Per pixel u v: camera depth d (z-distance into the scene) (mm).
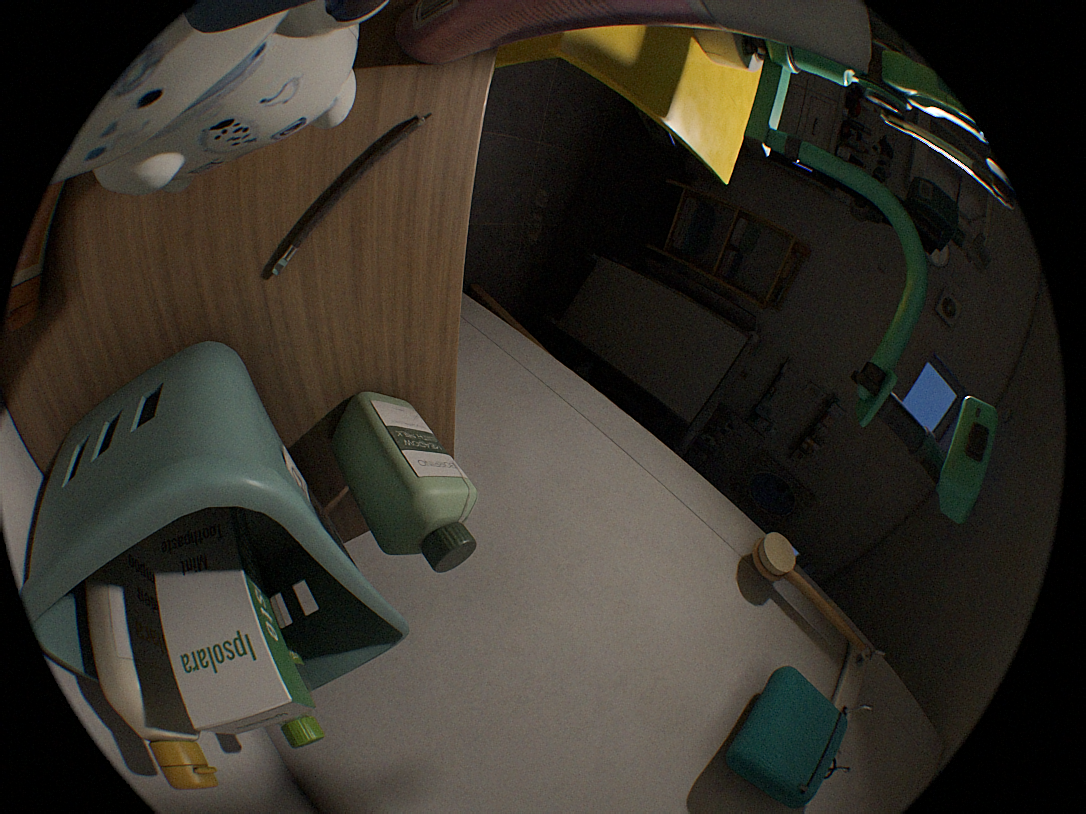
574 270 1505
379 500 185
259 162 88
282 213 116
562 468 547
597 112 924
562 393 696
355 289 176
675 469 592
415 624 329
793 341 1550
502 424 597
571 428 622
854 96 393
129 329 77
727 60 155
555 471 540
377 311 197
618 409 693
